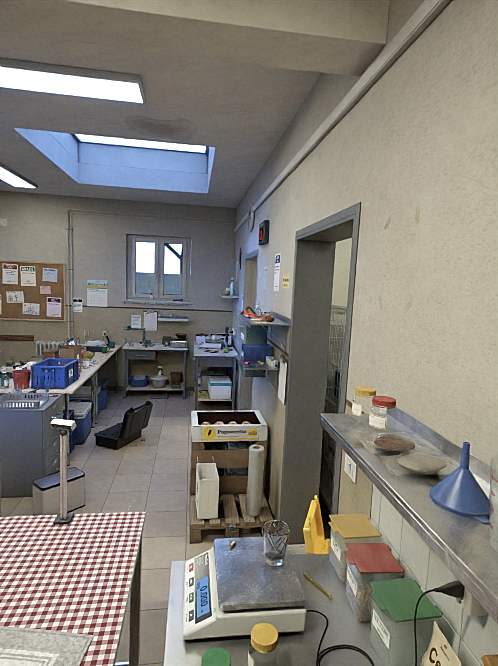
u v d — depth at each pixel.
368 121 1.675
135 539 1.564
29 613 1.215
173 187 5.593
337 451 1.896
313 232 2.365
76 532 1.593
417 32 1.301
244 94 2.635
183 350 6.392
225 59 1.693
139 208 6.498
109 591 1.307
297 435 2.905
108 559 1.450
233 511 3.134
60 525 1.634
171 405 6.141
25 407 3.417
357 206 1.742
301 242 2.732
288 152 3.083
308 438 2.919
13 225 6.295
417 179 1.295
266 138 3.410
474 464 0.999
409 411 1.302
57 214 6.355
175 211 6.575
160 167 5.539
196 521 2.986
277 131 3.243
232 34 1.523
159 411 5.843
